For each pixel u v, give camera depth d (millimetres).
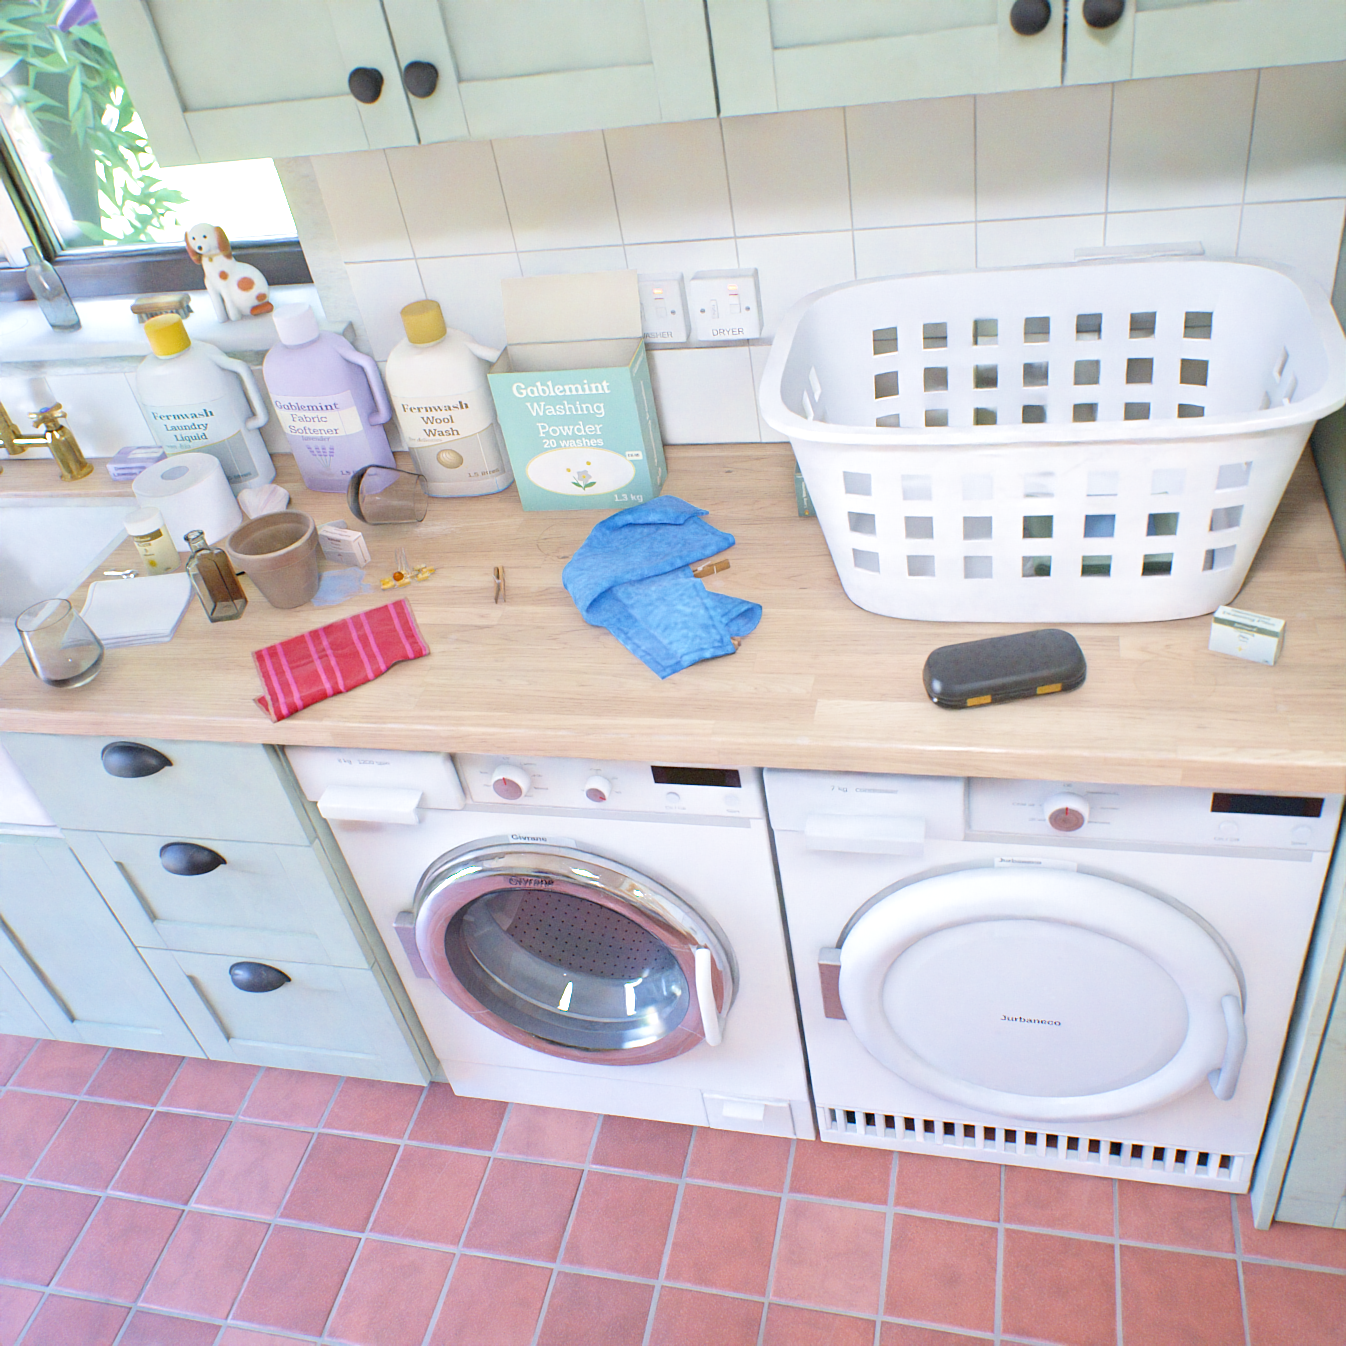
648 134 1566
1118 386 1538
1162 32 1089
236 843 1694
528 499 1749
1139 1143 1744
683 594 1492
